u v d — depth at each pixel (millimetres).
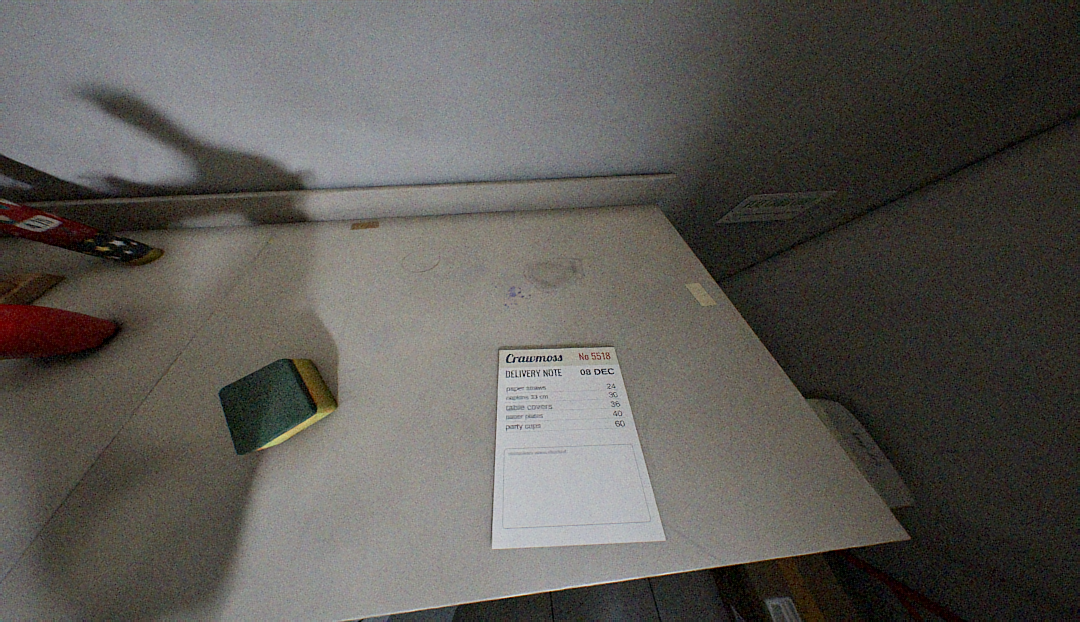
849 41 239
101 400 237
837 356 656
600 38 220
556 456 208
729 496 195
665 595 677
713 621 650
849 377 637
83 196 336
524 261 353
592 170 370
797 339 748
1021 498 427
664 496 195
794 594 549
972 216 439
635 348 271
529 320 293
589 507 188
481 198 388
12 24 182
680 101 281
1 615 158
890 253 540
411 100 255
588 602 669
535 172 364
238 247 369
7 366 257
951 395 485
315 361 261
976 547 479
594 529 181
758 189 449
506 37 214
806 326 720
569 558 174
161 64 211
